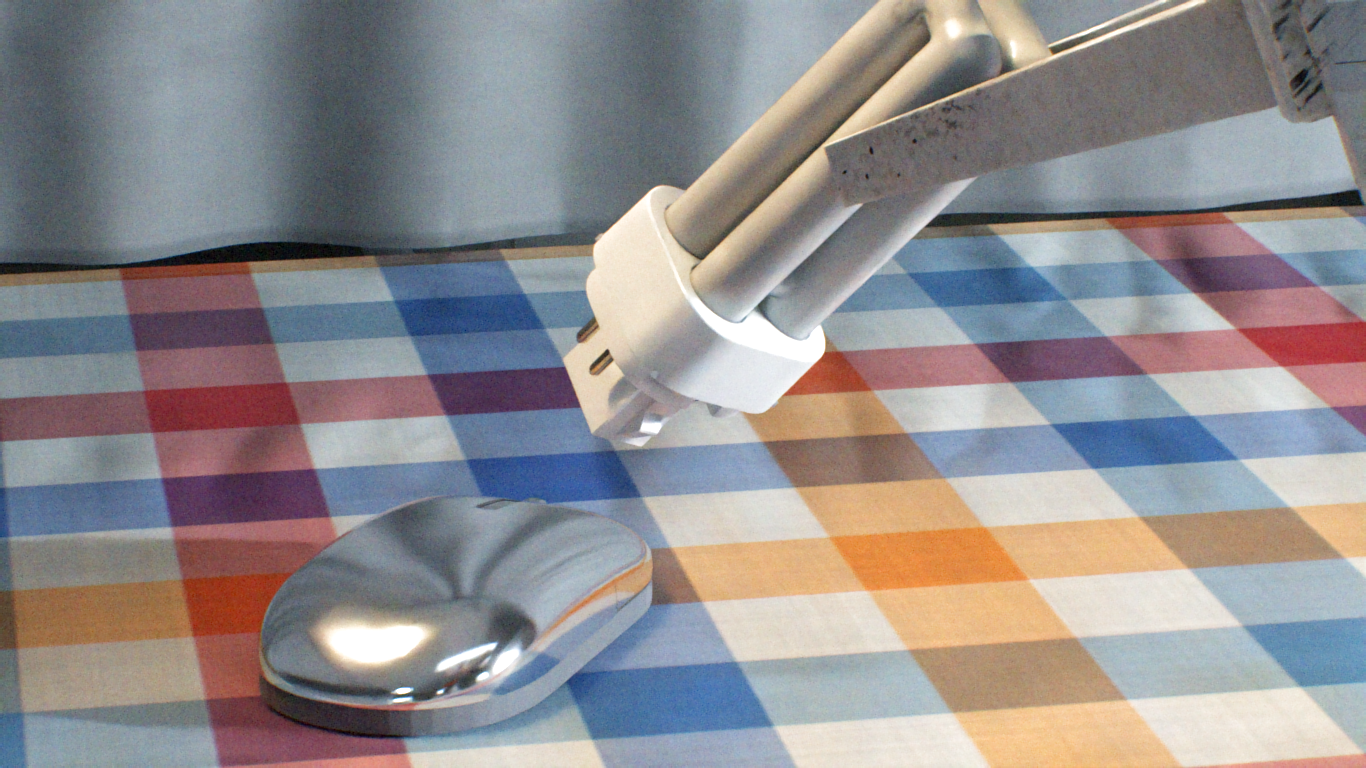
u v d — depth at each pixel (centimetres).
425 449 91.2
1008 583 82.1
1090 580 82.3
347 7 107.5
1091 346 99.4
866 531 85.4
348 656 74.1
